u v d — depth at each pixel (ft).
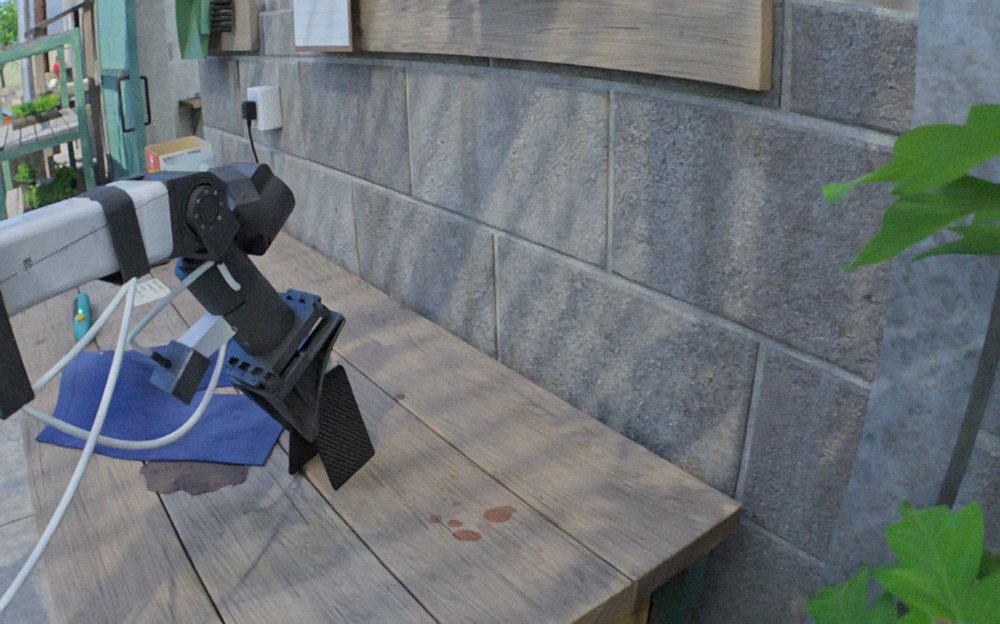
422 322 3.437
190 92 10.344
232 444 2.496
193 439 2.516
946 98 0.812
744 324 2.141
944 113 0.822
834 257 1.826
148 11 8.564
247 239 1.918
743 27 1.752
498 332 3.251
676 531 2.088
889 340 0.993
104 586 1.810
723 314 2.196
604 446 2.504
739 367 2.200
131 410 2.626
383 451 2.496
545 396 2.816
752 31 1.734
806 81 1.733
